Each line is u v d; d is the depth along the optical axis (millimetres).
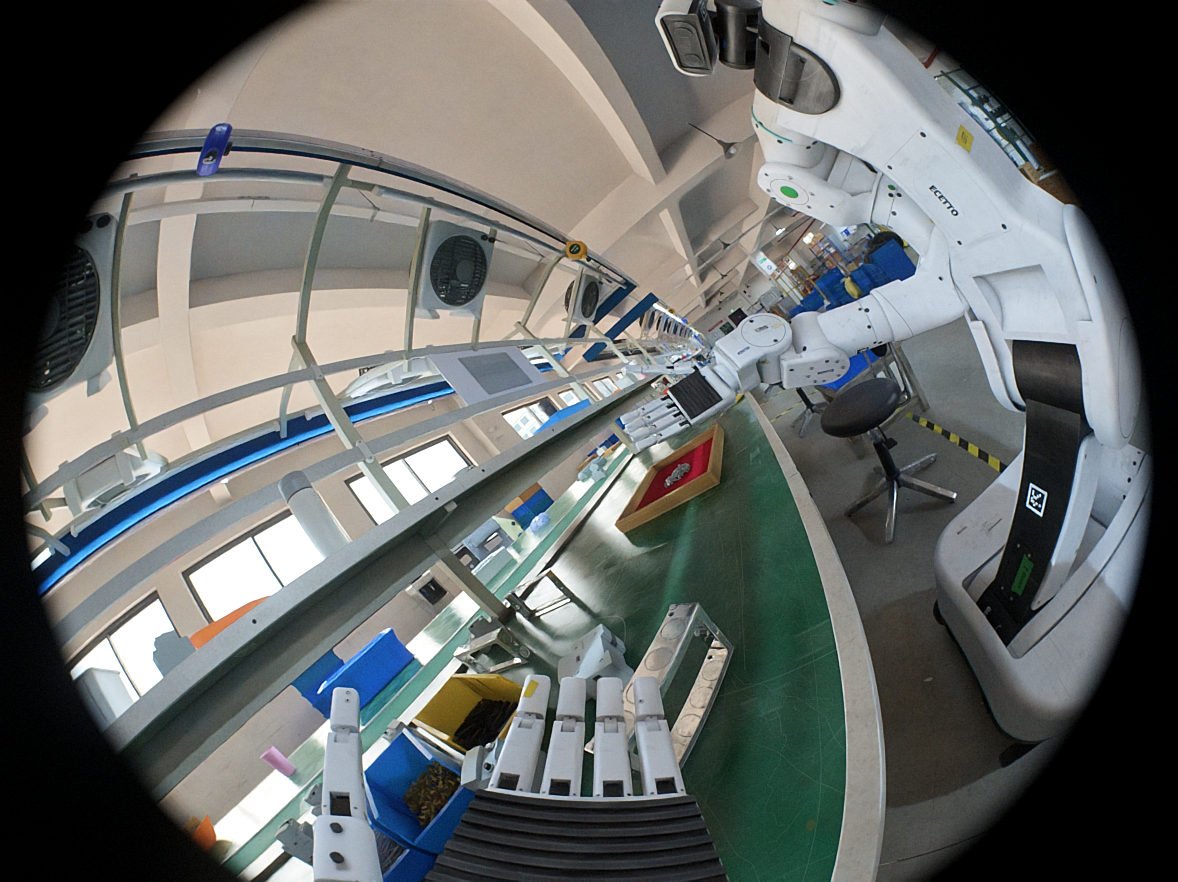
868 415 702
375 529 449
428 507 550
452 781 185
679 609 210
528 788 70
